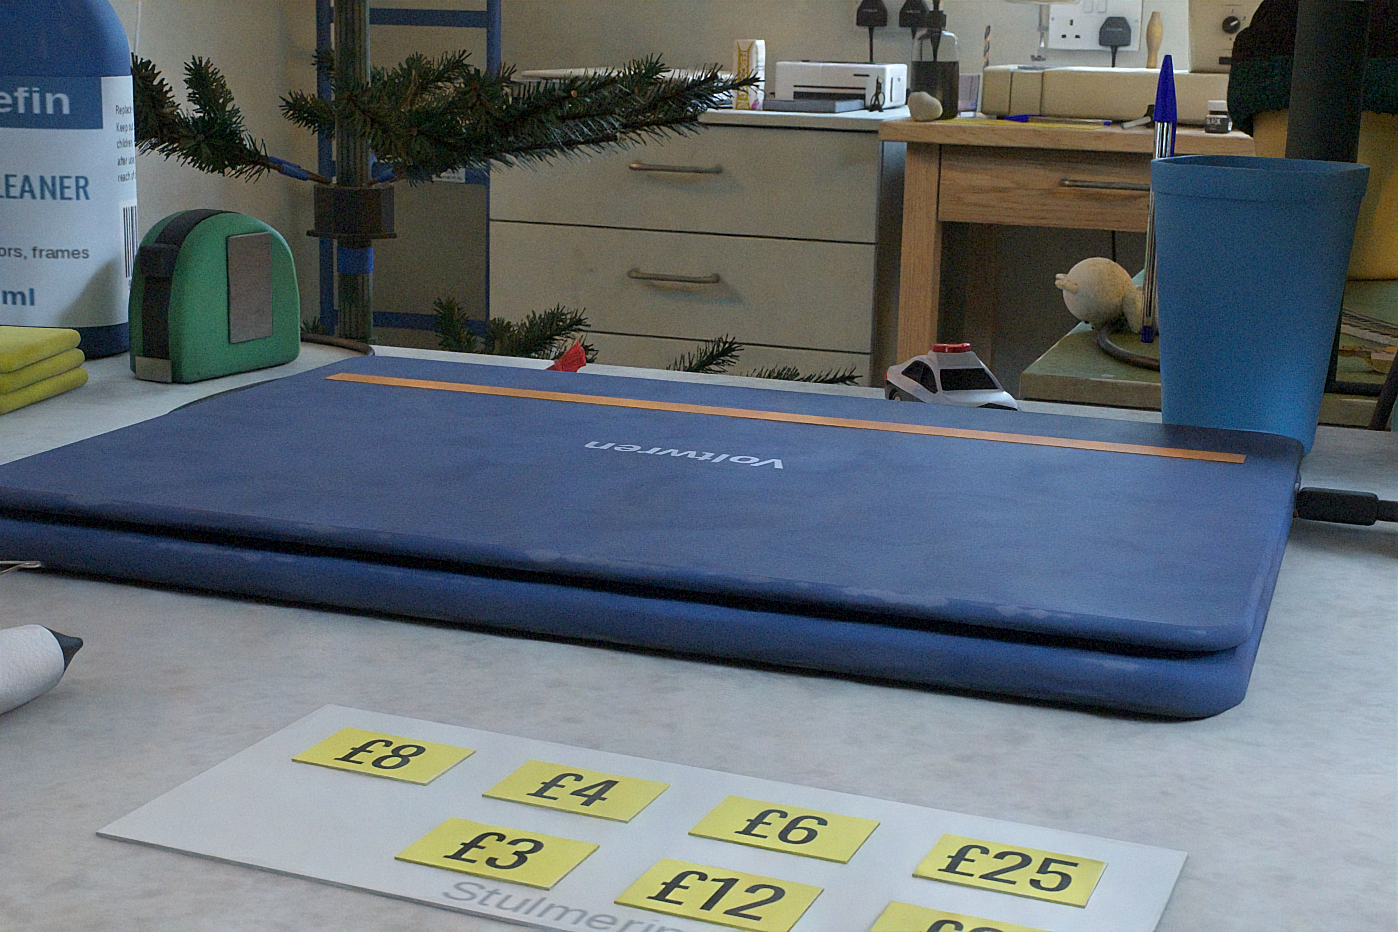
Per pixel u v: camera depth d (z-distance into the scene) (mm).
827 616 459
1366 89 1282
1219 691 428
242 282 797
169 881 345
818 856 358
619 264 3099
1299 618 514
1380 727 435
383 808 376
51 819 369
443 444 587
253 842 360
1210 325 670
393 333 3860
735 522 506
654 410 644
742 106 3035
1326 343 678
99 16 814
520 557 476
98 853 355
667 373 835
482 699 439
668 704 439
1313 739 427
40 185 814
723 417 636
